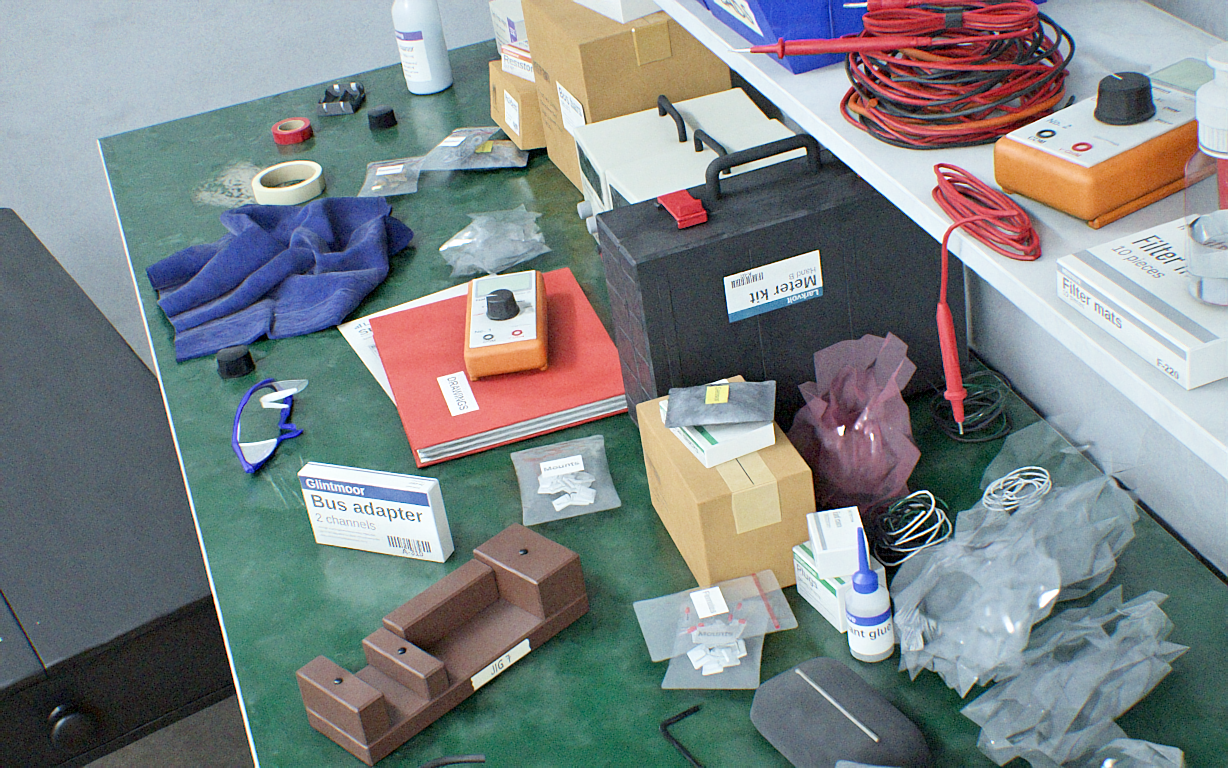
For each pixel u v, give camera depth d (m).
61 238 3.657
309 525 1.971
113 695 2.057
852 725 1.519
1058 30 1.367
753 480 1.704
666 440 1.783
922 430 1.948
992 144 1.349
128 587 2.043
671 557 1.826
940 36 1.448
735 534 1.716
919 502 1.787
